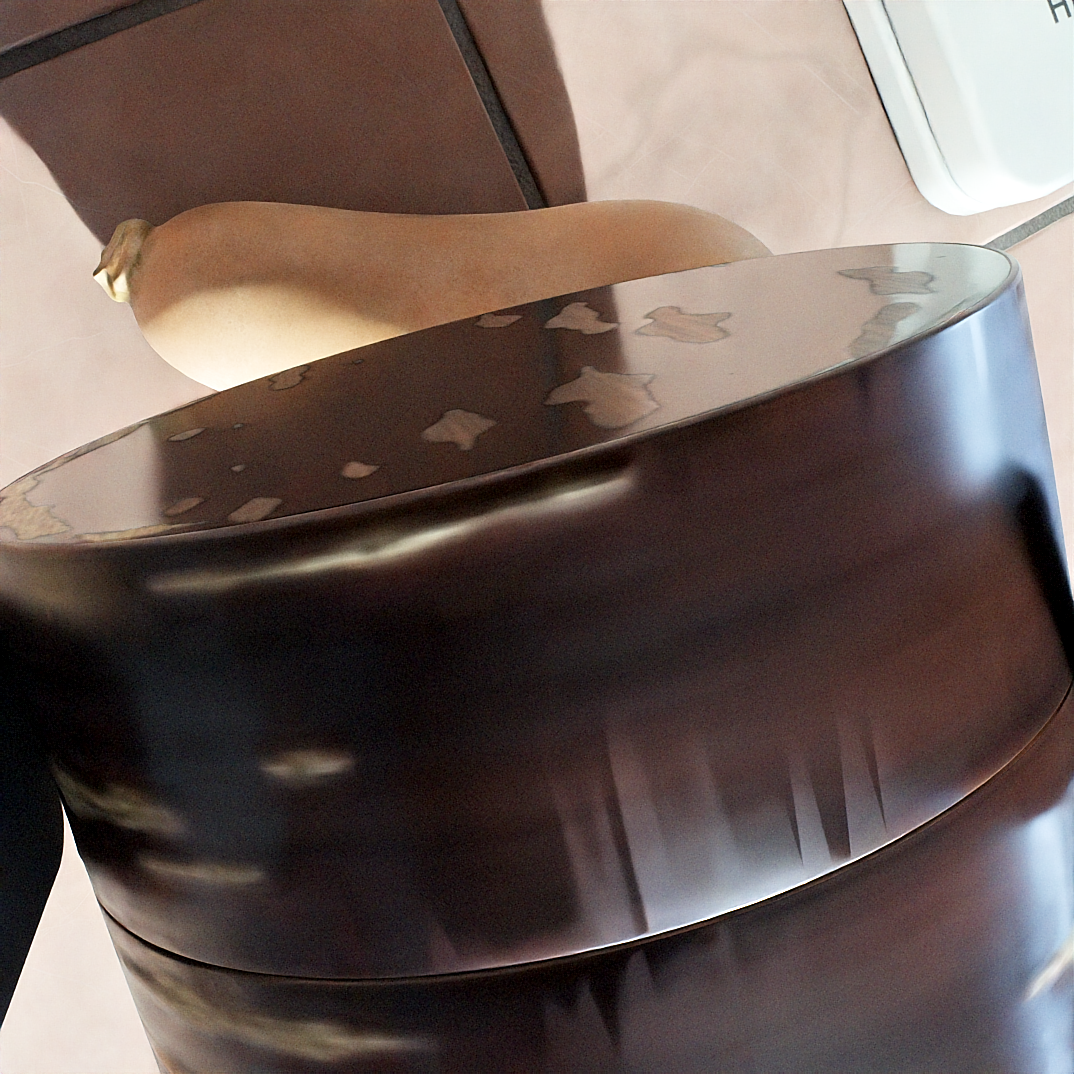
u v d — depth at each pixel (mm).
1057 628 100
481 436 88
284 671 82
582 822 83
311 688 82
